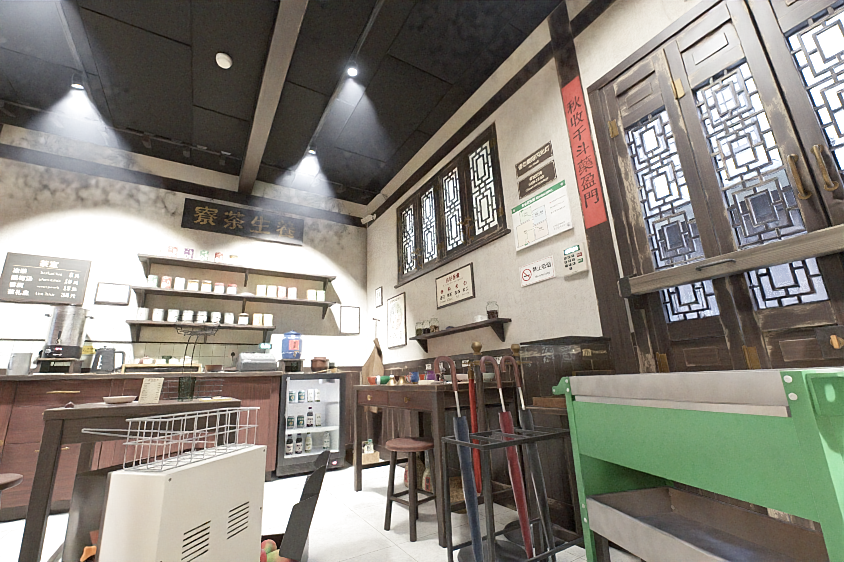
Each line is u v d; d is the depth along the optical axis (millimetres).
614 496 1171
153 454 2593
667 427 854
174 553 852
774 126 1283
